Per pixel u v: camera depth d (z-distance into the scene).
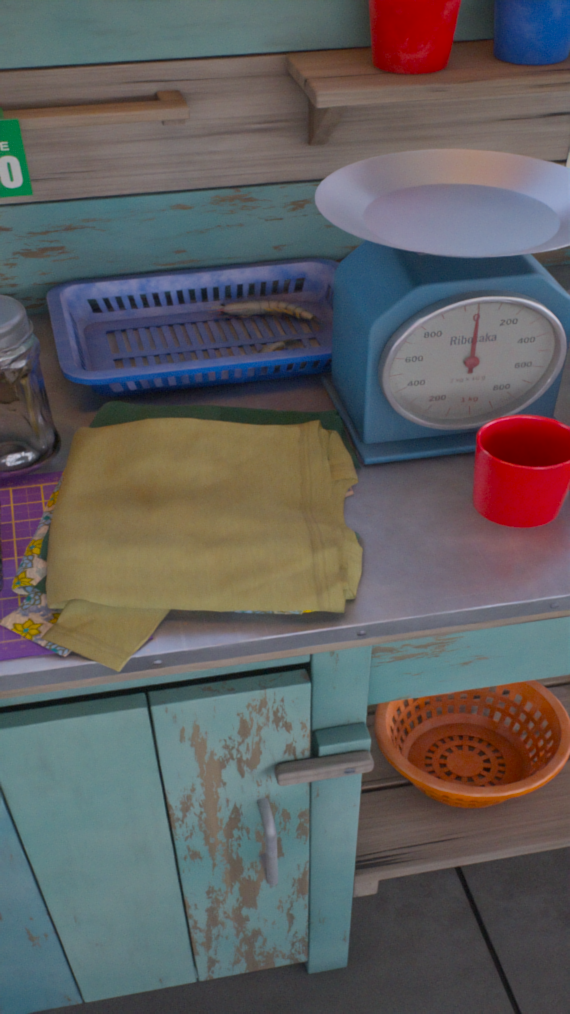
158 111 1.033
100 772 0.944
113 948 1.202
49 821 0.986
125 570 0.852
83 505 0.912
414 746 1.391
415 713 1.390
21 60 1.033
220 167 1.150
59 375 1.135
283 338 1.186
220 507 0.912
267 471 0.971
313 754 1.023
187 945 1.233
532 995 1.398
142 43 1.043
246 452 0.988
